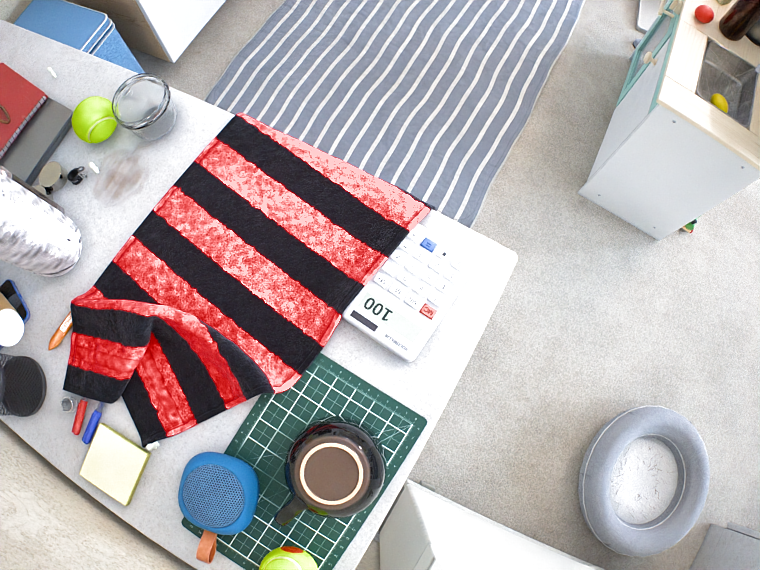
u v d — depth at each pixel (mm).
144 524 558
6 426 607
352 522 559
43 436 578
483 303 613
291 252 622
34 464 567
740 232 1407
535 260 1388
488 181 1424
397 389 593
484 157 1440
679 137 975
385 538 1018
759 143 889
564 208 1419
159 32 1300
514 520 1246
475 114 1473
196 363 594
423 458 1282
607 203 1383
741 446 1270
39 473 554
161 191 645
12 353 600
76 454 574
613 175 1247
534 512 1249
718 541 1150
